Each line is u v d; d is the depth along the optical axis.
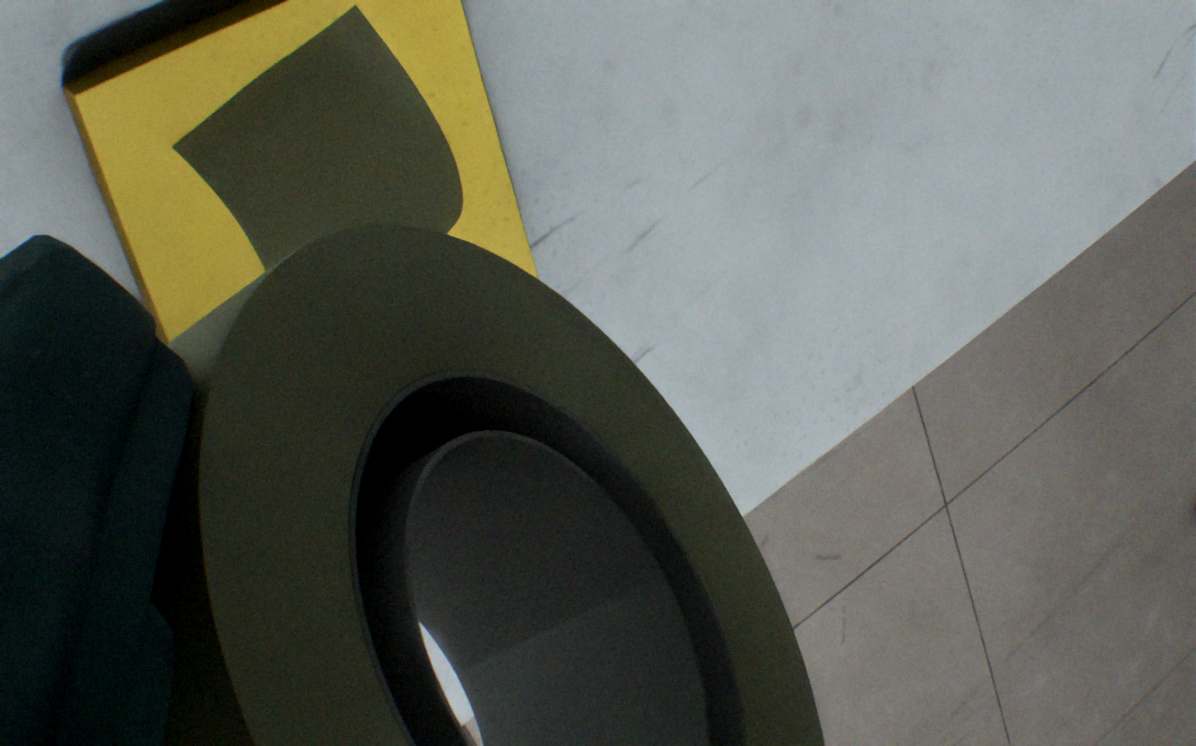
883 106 0.395
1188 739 2.409
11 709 0.052
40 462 0.064
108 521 0.066
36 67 0.277
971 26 0.403
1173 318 2.020
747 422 0.402
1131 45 0.441
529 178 0.344
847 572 1.811
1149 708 2.302
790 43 0.372
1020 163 0.429
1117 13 0.433
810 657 1.823
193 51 0.282
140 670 0.061
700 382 0.389
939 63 0.401
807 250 0.395
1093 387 1.965
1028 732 2.131
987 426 1.870
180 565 0.076
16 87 0.276
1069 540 2.038
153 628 0.064
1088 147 0.443
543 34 0.335
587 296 0.362
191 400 0.078
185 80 0.283
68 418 0.067
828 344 0.409
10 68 0.274
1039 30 0.418
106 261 0.296
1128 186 0.458
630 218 0.362
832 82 0.383
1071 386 1.939
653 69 0.353
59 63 0.279
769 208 0.384
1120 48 0.438
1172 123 0.462
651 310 0.374
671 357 0.382
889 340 0.421
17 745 0.051
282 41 0.292
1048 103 0.428
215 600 0.074
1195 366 2.082
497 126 0.336
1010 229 0.434
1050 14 0.418
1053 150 0.435
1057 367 1.911
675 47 0.355
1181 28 0.451
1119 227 1.899
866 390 0.422
